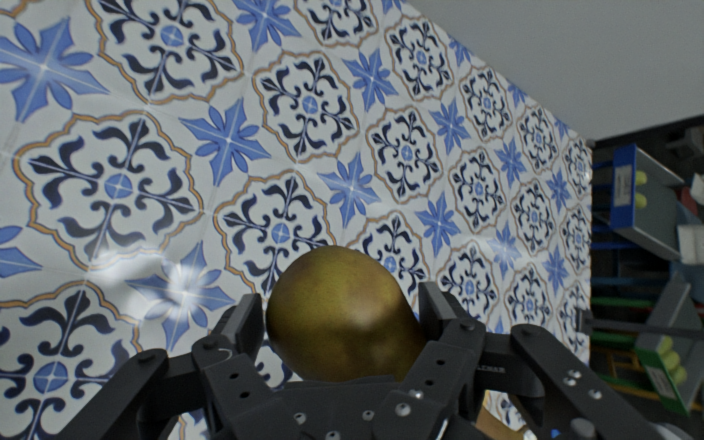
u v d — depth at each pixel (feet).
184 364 0.409
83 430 0.302
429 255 2.280
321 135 1.957
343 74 2.084
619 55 2.537
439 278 2.304
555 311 2.959
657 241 5.784
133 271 1.422
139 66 1.518
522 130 3.008
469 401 0.349
